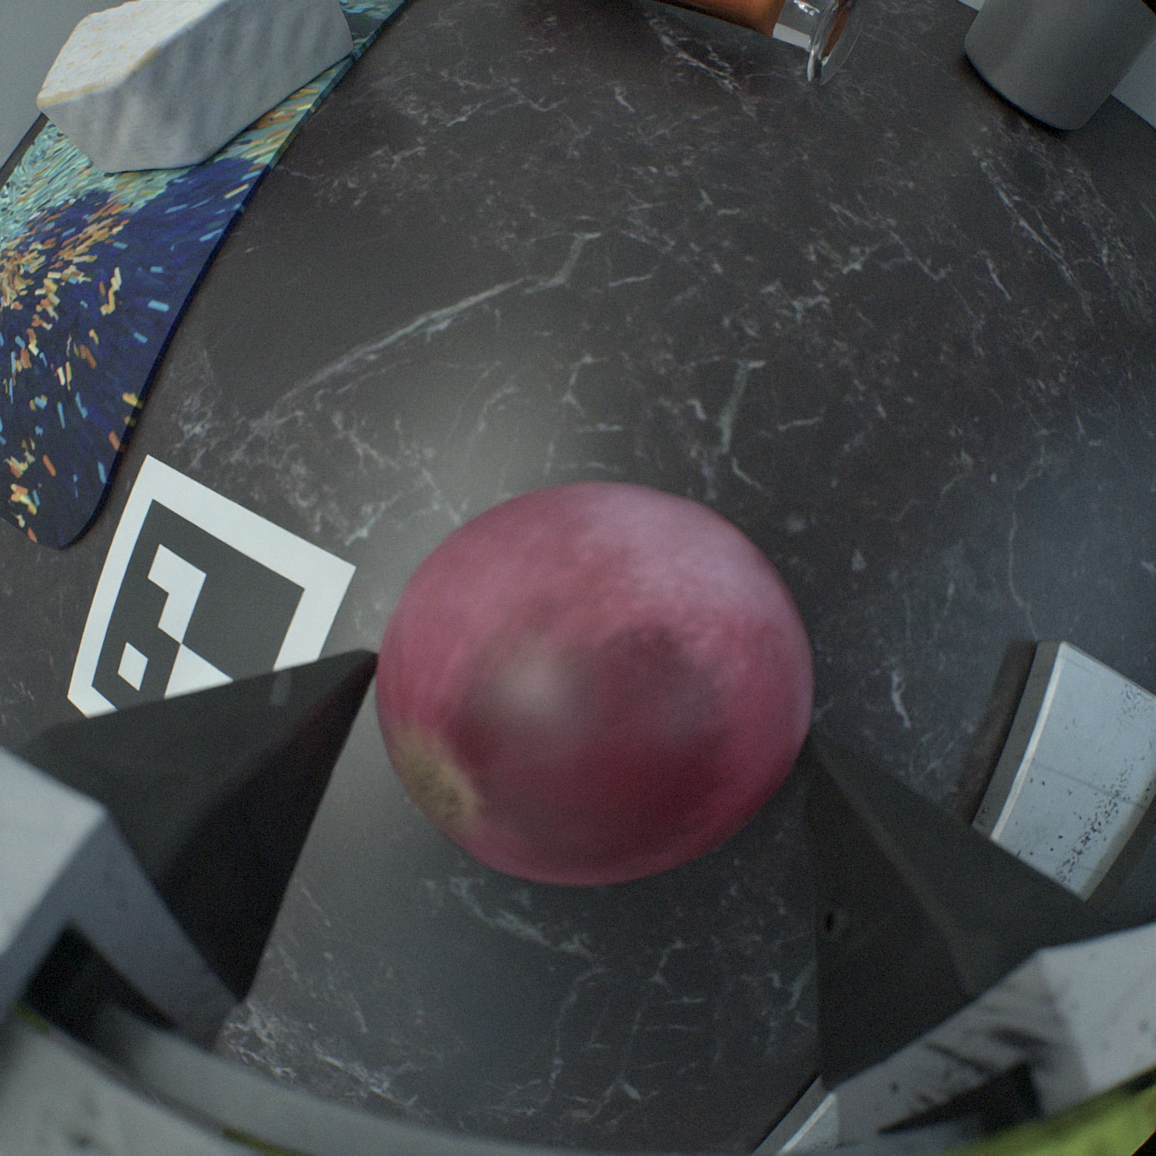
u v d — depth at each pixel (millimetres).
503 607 69
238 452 145
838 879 68
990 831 110
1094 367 127
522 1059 123
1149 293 127
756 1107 115
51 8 140
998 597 125
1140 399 125
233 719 62
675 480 134
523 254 143
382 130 153
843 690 127
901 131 139
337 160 153
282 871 63
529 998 125
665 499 84
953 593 126
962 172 136
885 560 129
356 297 146
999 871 52
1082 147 134
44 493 148
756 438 134
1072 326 129
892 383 132
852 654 127
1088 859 103
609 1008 123
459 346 142
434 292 144
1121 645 119
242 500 143
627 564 71
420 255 146
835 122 141
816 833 79
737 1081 117
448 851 130
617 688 64
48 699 144
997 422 129
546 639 66
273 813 60
